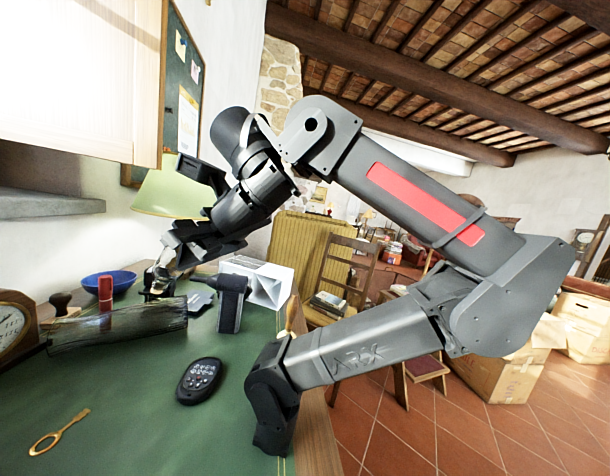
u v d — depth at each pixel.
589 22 1.857
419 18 2.423
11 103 0.363
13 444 0.219
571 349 2.042
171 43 0.752
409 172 0.169
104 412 0.263
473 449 0.977
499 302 0.155
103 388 0.292
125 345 0.372
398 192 0.174
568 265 0.141
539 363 1.263
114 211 0.619
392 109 4.450
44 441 0.226
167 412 0.277
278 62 2.733
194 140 1.065
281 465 0.244
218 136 0.202
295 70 2.779
